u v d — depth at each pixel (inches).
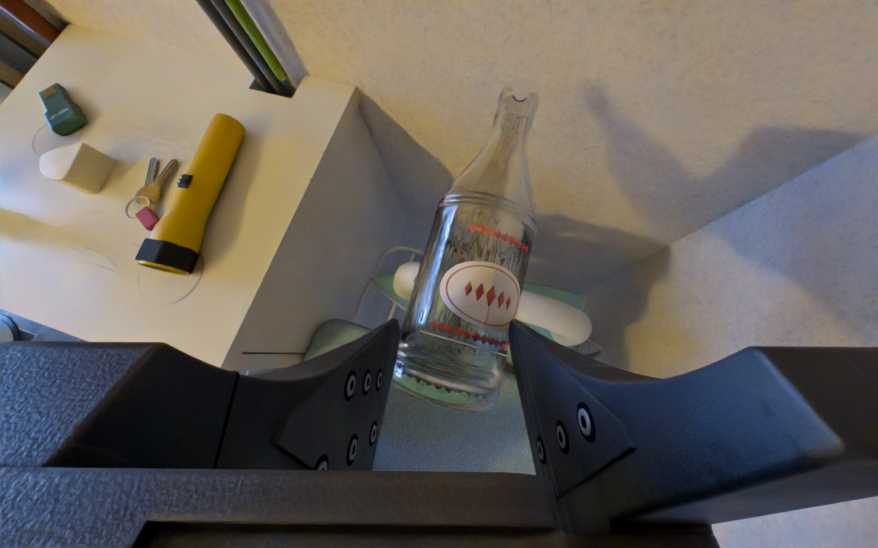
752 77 8.21
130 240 11.40
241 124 11.94
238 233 11.27
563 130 11.85
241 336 10.51
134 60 13.90
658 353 15.54
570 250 22.03
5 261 11.39
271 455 2.02
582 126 11.40
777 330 9.82
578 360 3.29
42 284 11.07
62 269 11.20
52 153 11.26
